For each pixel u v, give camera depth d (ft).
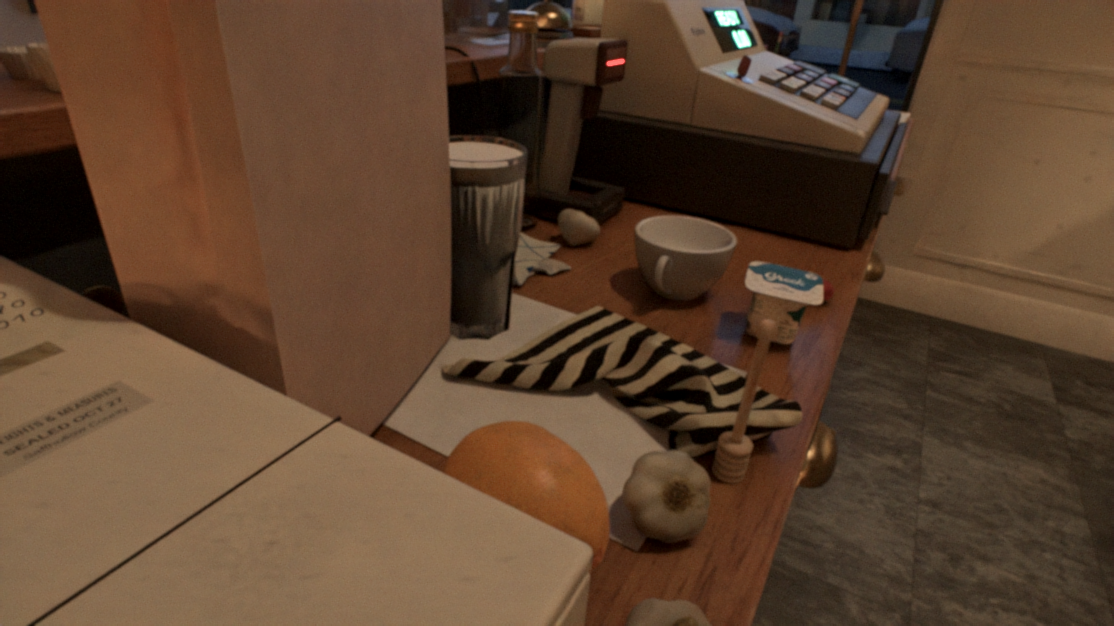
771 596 4.539
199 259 0.917
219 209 0.862
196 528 0.554
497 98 2.676
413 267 1.279
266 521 0.565
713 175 2.545
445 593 0.512
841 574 4.750
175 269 0.922
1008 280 8.175
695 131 2.519
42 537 0.535
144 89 0.809
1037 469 5.979
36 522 0.549
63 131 1.250
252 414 0.696
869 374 7.301
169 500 0.580
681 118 2.598
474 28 3.098
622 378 1.451
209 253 0.914
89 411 0.681
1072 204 7.522
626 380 1.437
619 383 1.435
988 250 8.151
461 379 1.497
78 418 0.670
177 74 0.806
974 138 7.741
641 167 2.688
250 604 0.492
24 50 1.467
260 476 0.614
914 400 6.883
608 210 2.529
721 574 1.050
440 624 0.487
